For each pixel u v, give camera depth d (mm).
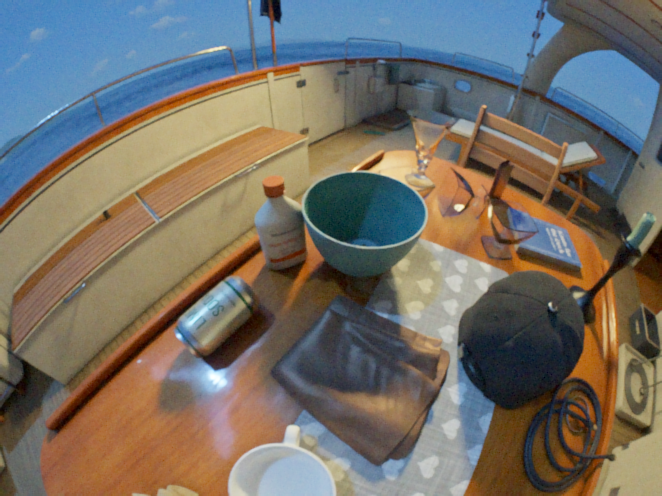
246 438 247
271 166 1519
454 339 329
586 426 177
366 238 470
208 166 1377
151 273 1141
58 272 812
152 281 1163
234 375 306
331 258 345
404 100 3418
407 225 408
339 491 200
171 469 203
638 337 721
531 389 202
